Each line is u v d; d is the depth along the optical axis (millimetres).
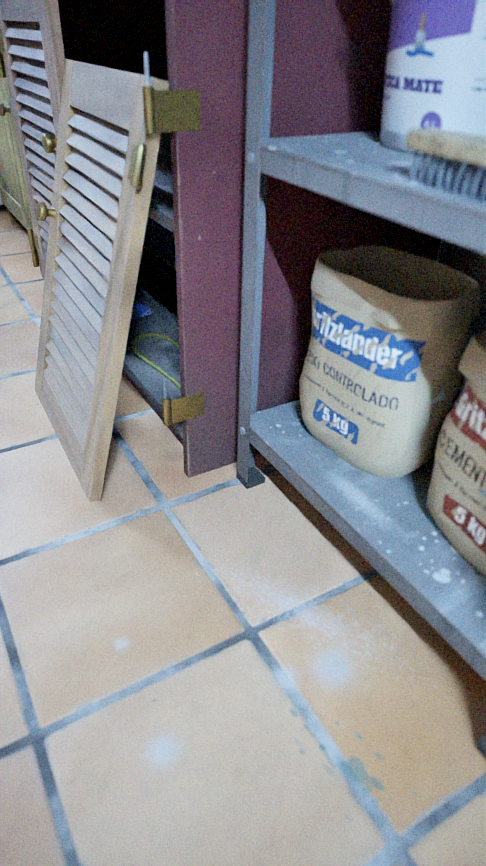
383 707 641
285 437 847
